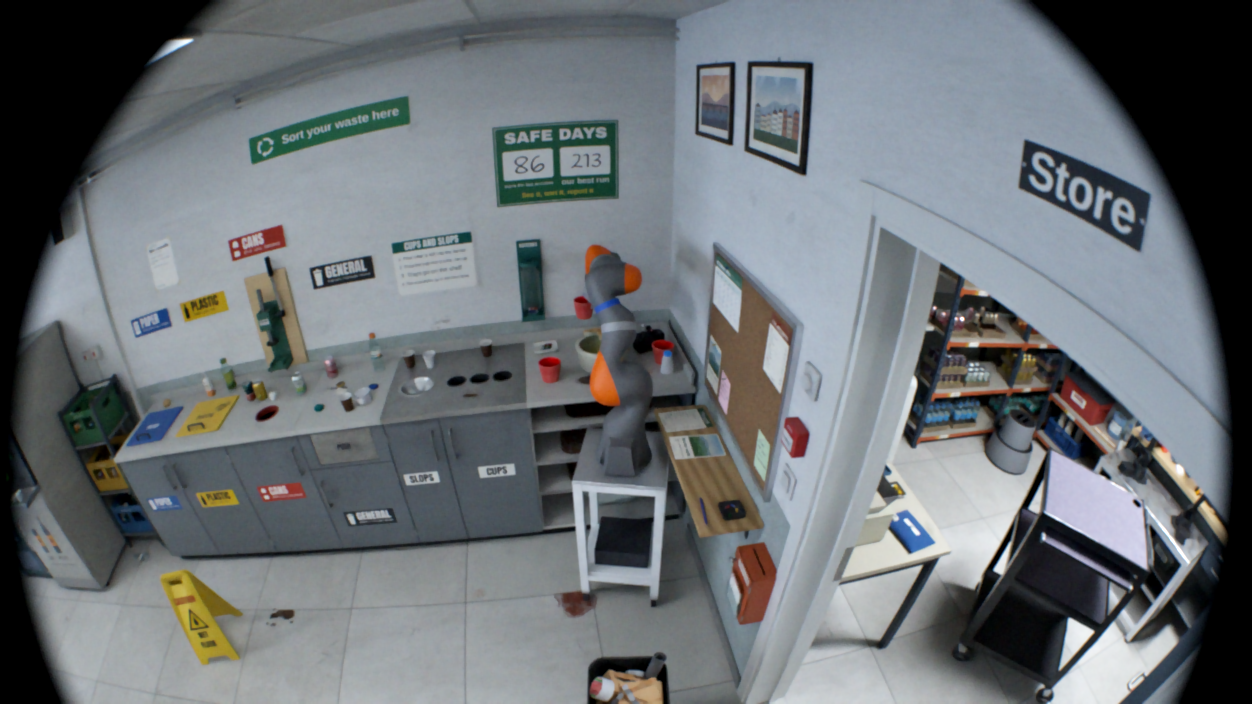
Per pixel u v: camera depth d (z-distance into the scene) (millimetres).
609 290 2108
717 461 2221
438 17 1523
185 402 2638
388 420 2436
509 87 2134
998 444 3547
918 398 3659
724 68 1618
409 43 1882
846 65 947
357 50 1834
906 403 2937
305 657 2410
